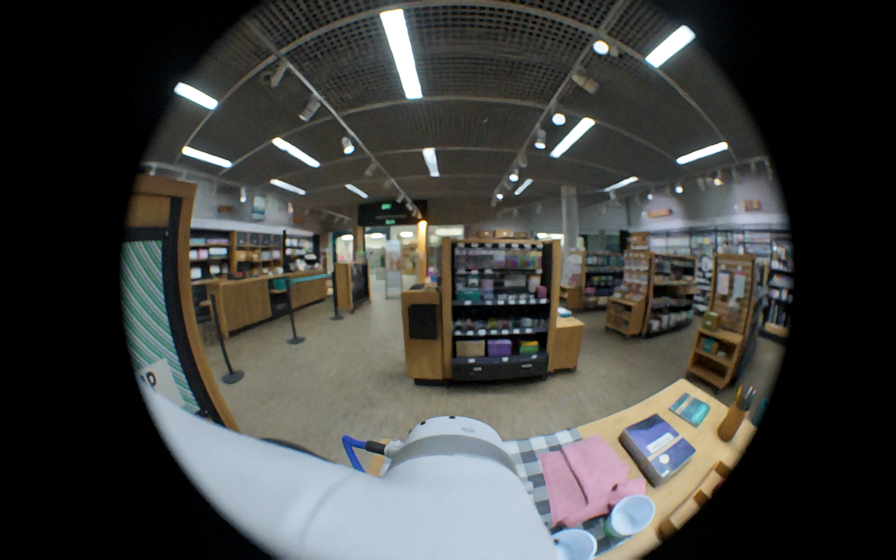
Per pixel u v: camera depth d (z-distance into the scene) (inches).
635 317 88.23
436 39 44.83
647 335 89.72
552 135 117.21
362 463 31.17
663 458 5.84
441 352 67.24
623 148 106.66
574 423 42.99
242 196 91.04
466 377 63.39
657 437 8.55
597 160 140.42
